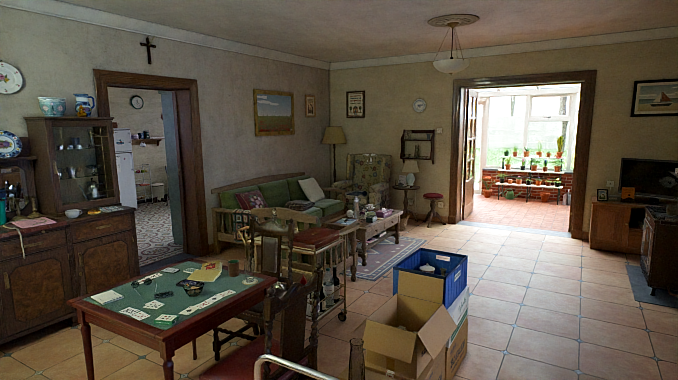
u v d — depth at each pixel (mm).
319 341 3138
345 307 3403
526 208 7727
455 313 2589
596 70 5347
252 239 3116
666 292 3966
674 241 3739
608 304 3728
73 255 3383
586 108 5465
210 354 2987
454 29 4754
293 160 6677
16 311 3070
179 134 5026
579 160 5594
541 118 8368
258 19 4178
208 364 2865
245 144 5701
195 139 4944
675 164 4804
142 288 2359
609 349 3009
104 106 3993
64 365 2893
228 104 5377
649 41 5057
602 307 3669
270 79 6051
